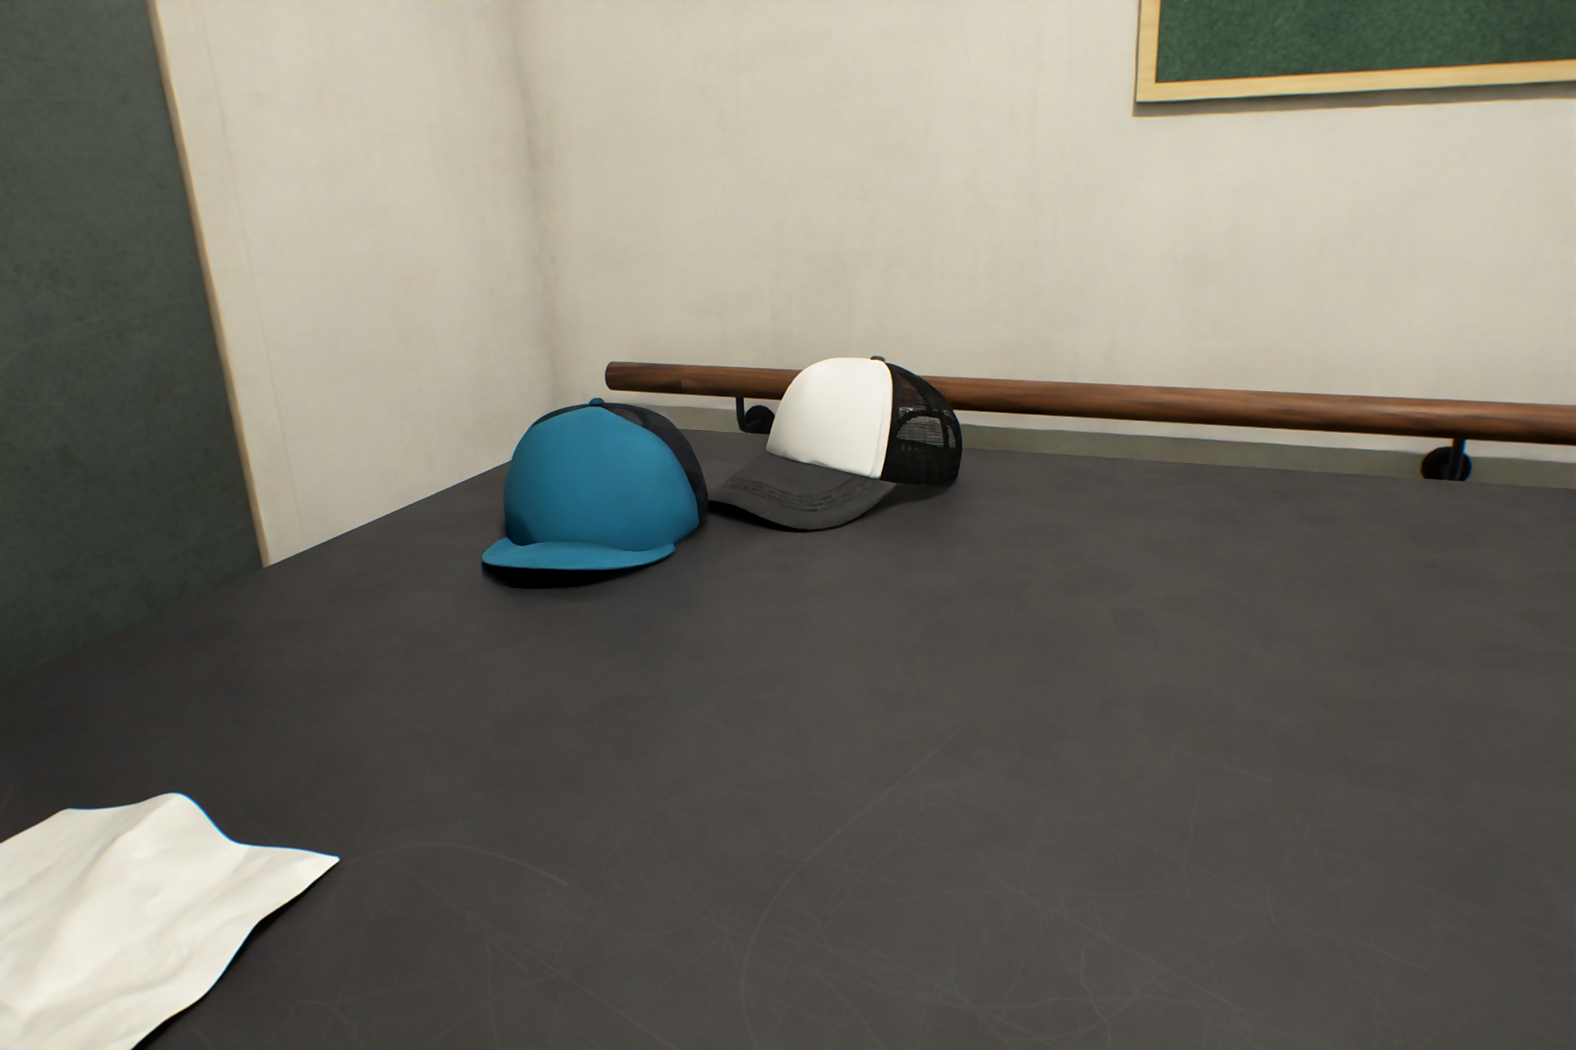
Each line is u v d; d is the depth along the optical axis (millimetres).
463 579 892
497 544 958
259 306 1203
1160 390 1277
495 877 523
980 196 1362
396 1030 434
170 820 538
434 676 728
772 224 1482
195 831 543
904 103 1364
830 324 1494
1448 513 949
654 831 553
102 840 541
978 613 789
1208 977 444
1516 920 468
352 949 479
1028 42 1286
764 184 1469
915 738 629
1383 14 1129
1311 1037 412
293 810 584
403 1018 439
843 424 1004
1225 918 476
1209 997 433
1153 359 1342
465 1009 443
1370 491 1014
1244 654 712
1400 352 1234
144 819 535
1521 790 557
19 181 953
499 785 599
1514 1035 410
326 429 1305
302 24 1218
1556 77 1090
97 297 1026
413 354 1424
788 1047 418
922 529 963
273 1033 435
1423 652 705
